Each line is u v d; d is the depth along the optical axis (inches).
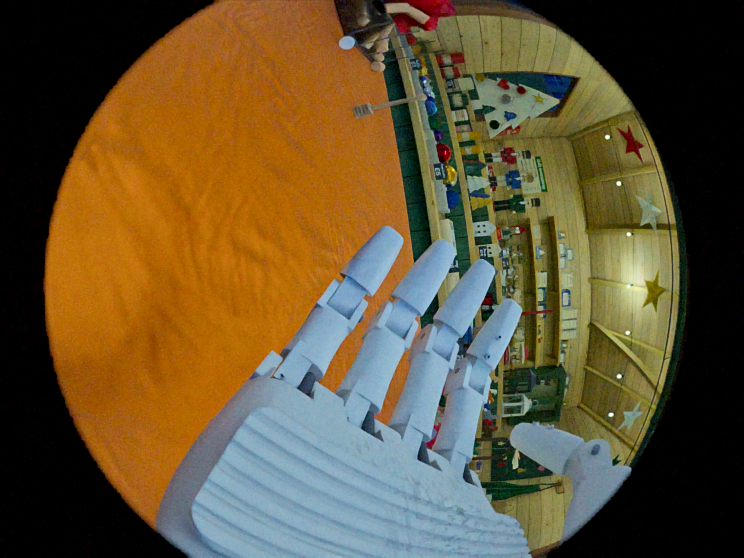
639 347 71.90
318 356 3.10
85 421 2.39
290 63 9.09
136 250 4.20
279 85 8.51
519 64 48.53
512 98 51.19
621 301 85.96
